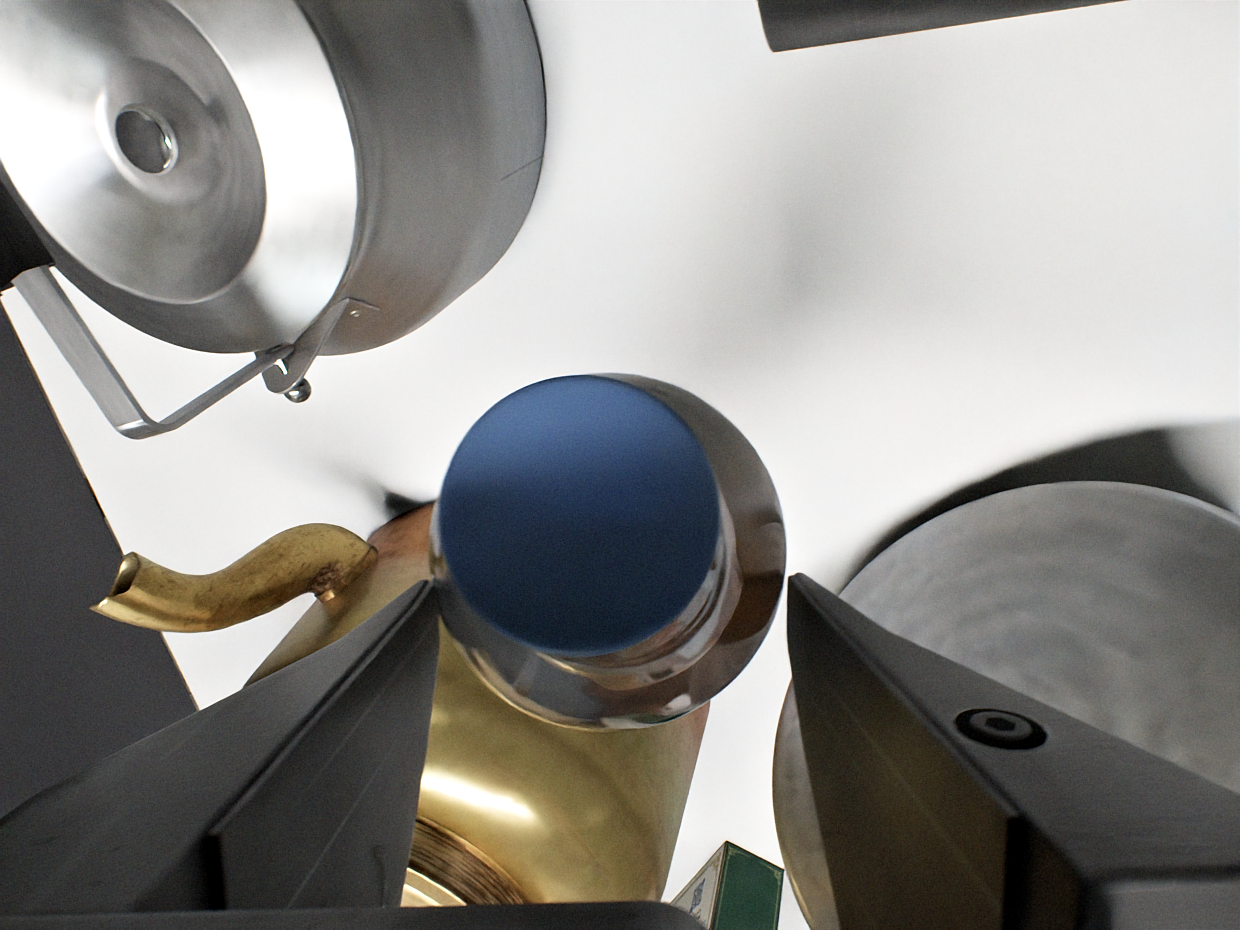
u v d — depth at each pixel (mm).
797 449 334
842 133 271
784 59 265
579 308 327
